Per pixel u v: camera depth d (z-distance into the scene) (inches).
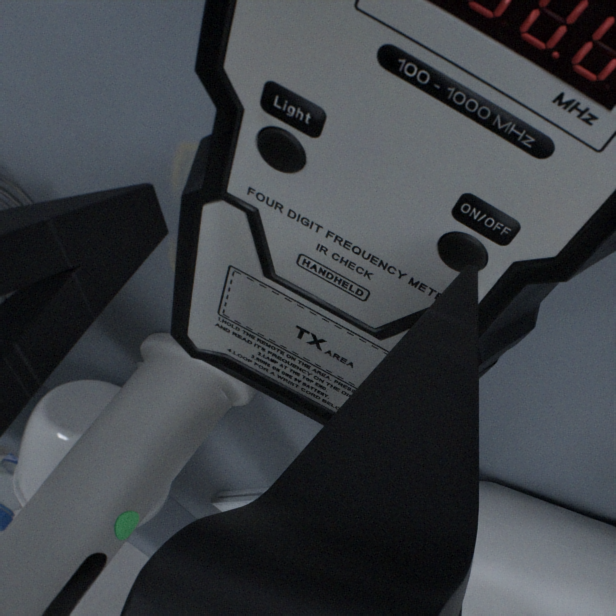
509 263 4.51
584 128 3.53
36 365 4.45
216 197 4.92
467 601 8.19
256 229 5.06
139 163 6.62
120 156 6.62
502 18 3.22
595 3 3.00
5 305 4.37
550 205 4.02
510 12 3.18
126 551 37.51
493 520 8.18
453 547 2.28
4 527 28.22
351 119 3.99
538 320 6.53
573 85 3.39
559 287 6.09
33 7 5.40
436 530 2.34
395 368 3.04
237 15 3.64
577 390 7.16
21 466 10.53
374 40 3.51
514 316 5.30
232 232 5.21
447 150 3.95
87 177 7.05
